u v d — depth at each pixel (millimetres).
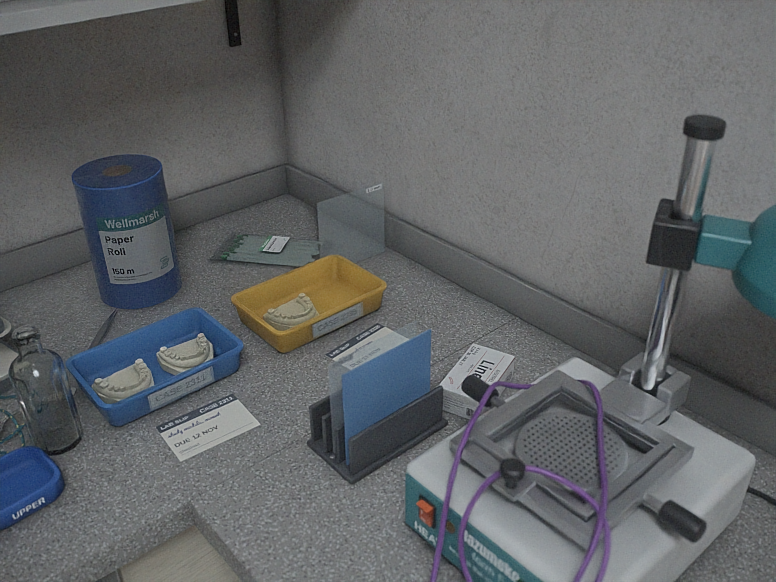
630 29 837
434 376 1010
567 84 927
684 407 950
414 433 895
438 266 1226
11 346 1077
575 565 633
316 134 1381
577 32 890
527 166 1024
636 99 863
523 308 1109
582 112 925
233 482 851
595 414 753
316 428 886
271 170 1461
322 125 1356
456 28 1032
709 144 633
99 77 1184
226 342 1032
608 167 925
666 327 730
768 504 812
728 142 797
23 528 796
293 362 1039
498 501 695
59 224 1235
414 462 741
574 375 851
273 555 765
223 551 795
